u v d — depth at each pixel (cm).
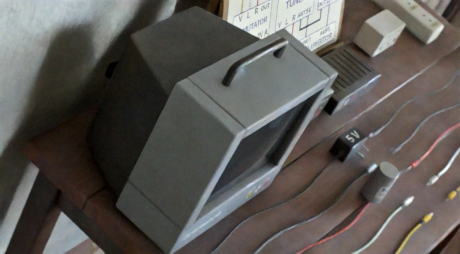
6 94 172.1
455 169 225.3
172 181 170.5
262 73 173.5
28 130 187.3
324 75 179.7
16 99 176.0
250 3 201.7
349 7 253.7
